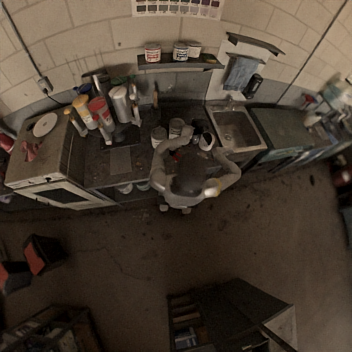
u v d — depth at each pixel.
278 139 1.118
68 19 0.371
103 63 0.697
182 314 0.932
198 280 1.368
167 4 0.451
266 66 0.904
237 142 1.366
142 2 0.418
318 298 1.148
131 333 0.994
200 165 0.492
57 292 1.069
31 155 0.635
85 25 0.442
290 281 1.337
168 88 1.025
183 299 1.187
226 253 1.518
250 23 0.571
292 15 0.456
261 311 0.653
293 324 0.478
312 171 2.144
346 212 1.618
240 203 1.793
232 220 1.693
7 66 0.387
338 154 2.144
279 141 1.109
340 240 1.575
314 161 2.257
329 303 1.062
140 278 1.331
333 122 1.566
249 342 0.415
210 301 1.036
